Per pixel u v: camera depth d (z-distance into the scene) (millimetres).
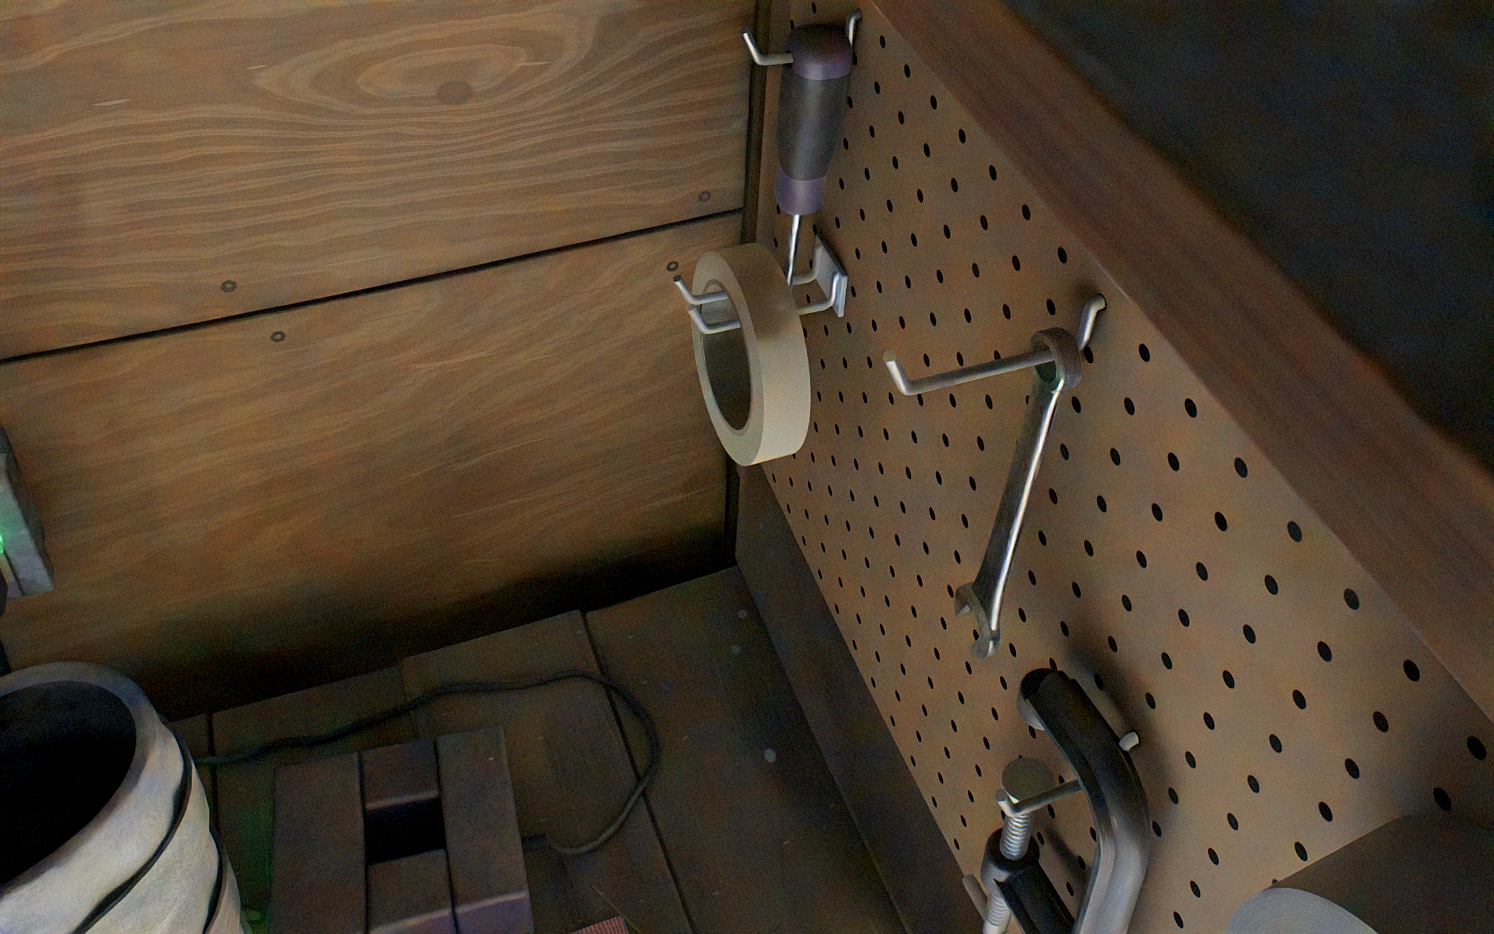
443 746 812
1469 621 80
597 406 963
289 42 718
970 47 132
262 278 785
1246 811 405
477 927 739
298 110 741
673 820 851
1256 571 387
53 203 703
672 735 907
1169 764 445
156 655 903
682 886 812
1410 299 90
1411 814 321
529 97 802
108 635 875
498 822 772
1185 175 103
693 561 1106
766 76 873
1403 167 104
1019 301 501
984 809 599
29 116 673
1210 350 102
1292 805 382
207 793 827
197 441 825
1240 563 394
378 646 996
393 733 883
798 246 727
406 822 790
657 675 947
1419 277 92
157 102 702
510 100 798
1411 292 91
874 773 802
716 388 709
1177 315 106
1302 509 365
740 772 887
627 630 977
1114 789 444
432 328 861
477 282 858
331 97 745
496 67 782
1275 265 94
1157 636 443
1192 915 441
